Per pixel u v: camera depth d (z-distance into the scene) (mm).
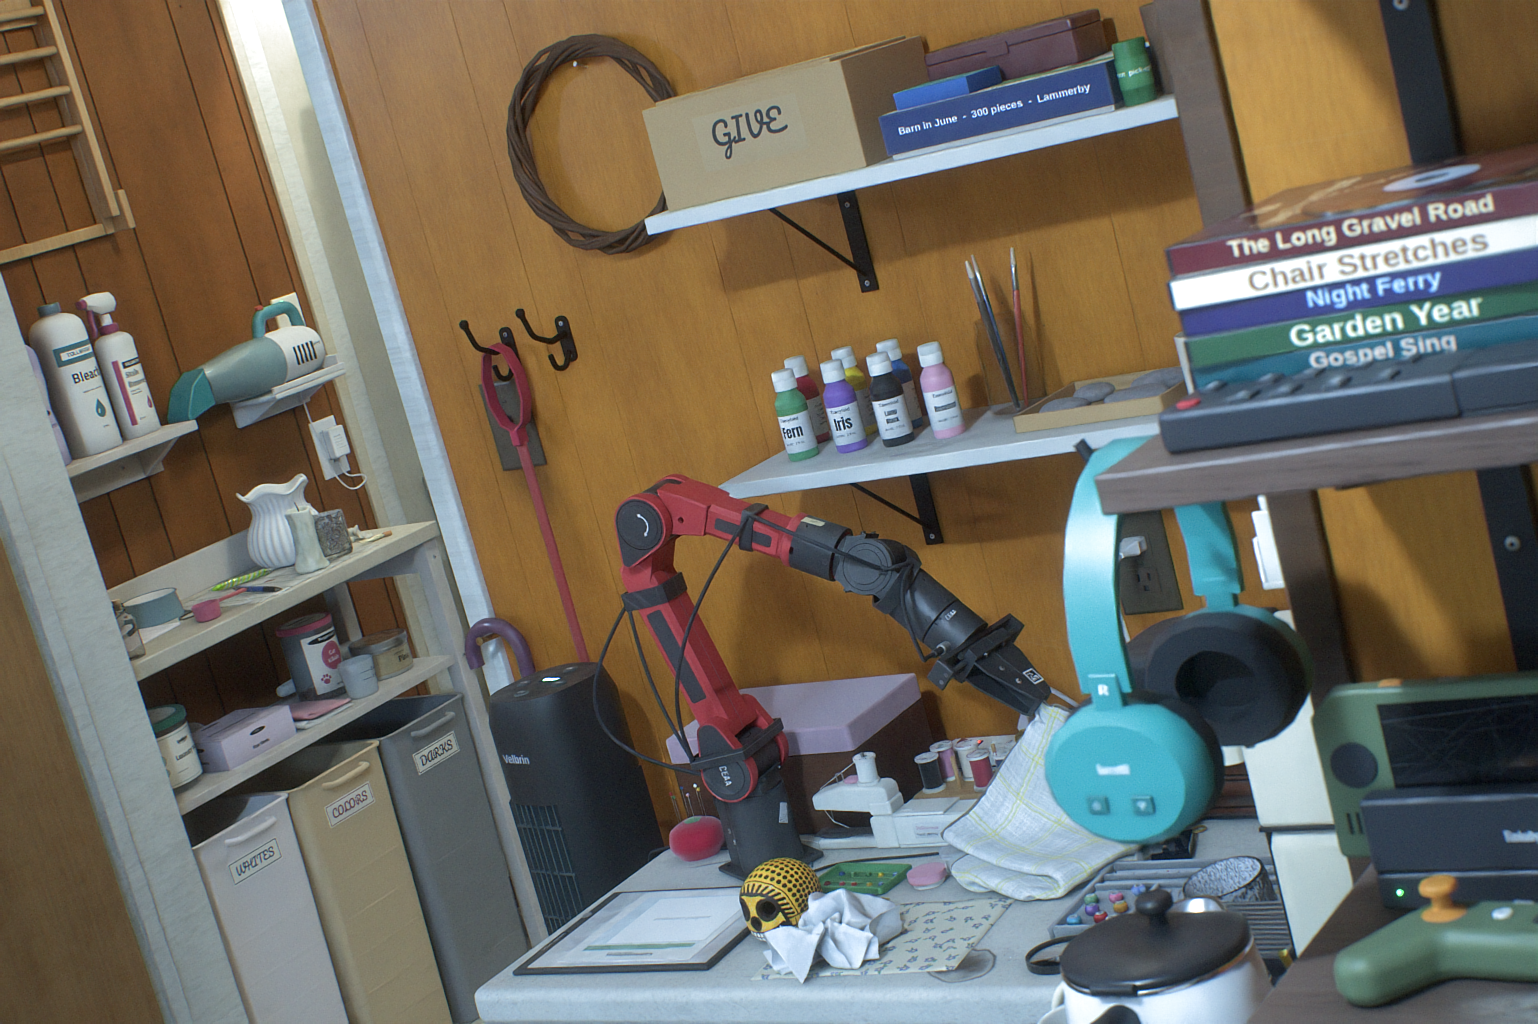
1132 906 2311
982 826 2526
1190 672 1314
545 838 2983
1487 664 1309
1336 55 1249
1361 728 1259
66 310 4382
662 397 2981
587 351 3019
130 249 4517
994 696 2462
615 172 2913
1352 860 1380
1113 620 1170
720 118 2576
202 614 4198
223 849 4131
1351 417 1056
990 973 2258
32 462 3804
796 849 2678
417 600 5028
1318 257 1102
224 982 4012
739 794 2638
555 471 3105
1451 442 1019
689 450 2985
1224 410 1088
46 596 3786
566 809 2941
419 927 4504
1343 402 1056
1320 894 1832
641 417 3007
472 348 3112
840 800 2679
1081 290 2645
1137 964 1481
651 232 2643
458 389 3146
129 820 3887
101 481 4385
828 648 2969
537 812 2976
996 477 2772
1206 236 1149
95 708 3854
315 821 4310
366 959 4386
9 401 3780
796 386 2713
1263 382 1108
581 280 2989
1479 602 1300
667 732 3143
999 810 2525
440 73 3003
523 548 3173
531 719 2925
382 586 4963
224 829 4375
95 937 3759
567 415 3067
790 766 2759
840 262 2791
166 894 3933
